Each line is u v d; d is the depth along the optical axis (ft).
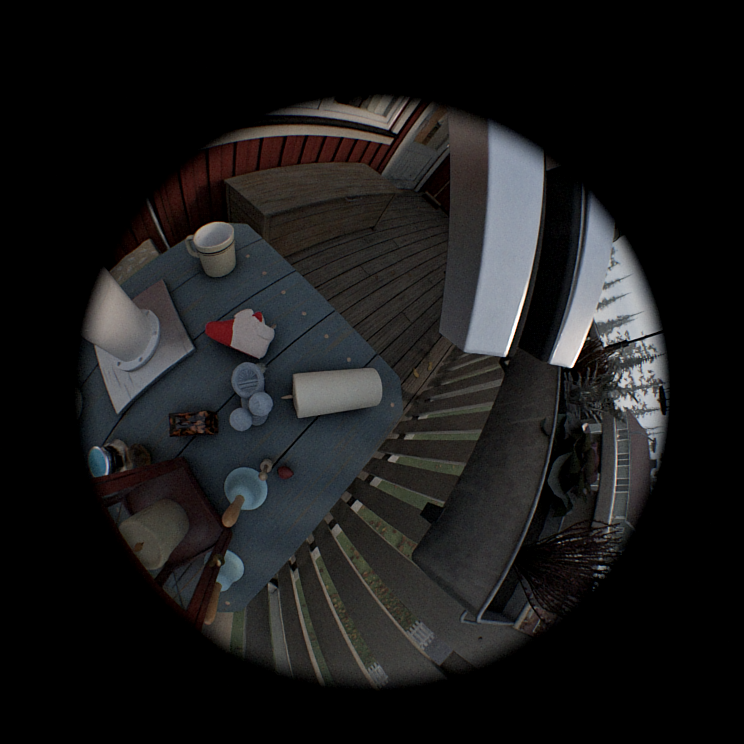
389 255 5.157
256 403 0.848
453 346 5.520
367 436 1.357
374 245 4.992
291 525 1.032
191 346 0.914
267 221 2.360
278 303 1.243
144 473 0.442
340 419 1.297
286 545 0.988
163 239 1.335
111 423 0.621
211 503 0.858
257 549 0.907
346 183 3.031
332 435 1.255
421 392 4.667
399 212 6.001
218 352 1.027
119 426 0.651
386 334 4.533
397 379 1.549
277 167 2.378
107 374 0.610
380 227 5.302
